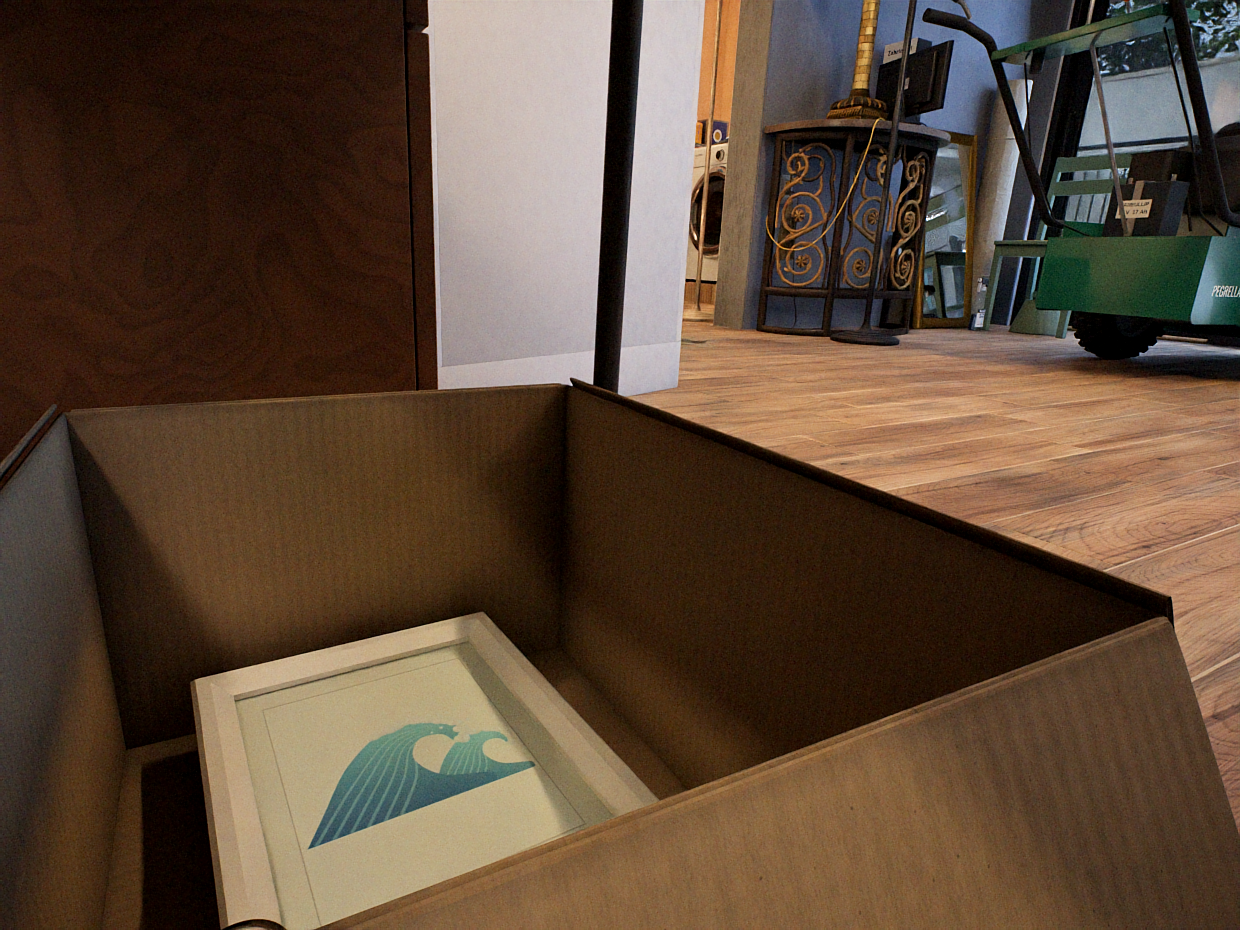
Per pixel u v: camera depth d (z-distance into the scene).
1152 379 2.292
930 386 2.006
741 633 0.382
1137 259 2.208
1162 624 0.202
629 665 0.496
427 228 0.567
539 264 1.406
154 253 0.481
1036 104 3.970
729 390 1.834
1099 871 0.169
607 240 0.553
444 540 0.528
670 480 0.426
